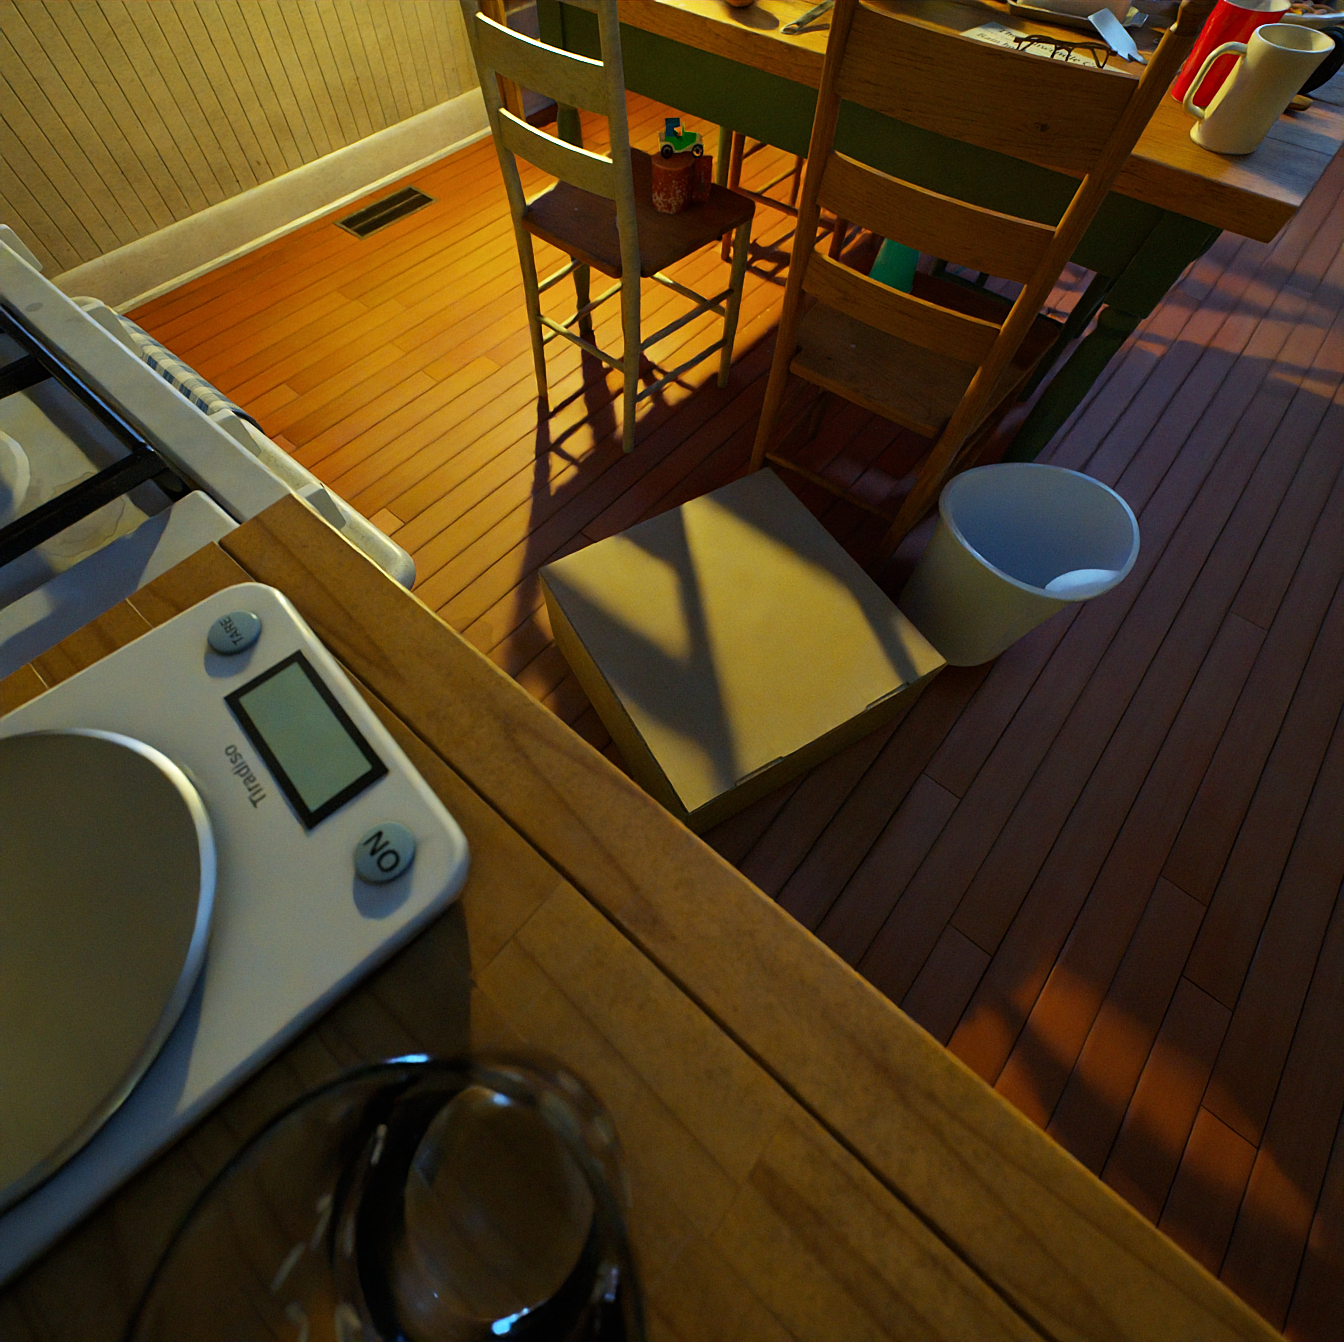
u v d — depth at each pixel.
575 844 0.223
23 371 0.349
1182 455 1.568
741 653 1.002
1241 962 1.021
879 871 1.090
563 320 1.833
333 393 1.683
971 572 1.035
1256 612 1.344
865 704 0.959
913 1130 0.183
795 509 1.147
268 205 1.977
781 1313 0.165
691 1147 0.181
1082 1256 0.170
